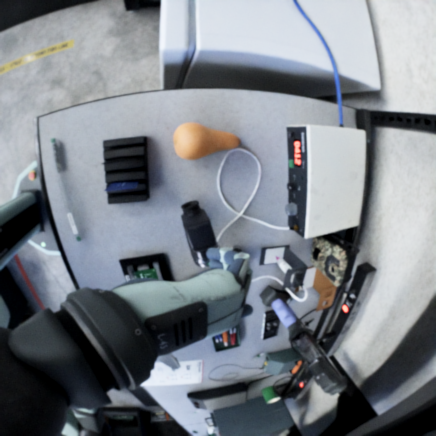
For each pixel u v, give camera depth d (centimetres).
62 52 67.4
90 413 26.8
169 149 37.8
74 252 40.4
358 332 68.2
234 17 25.6
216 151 36.7
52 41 61.4
